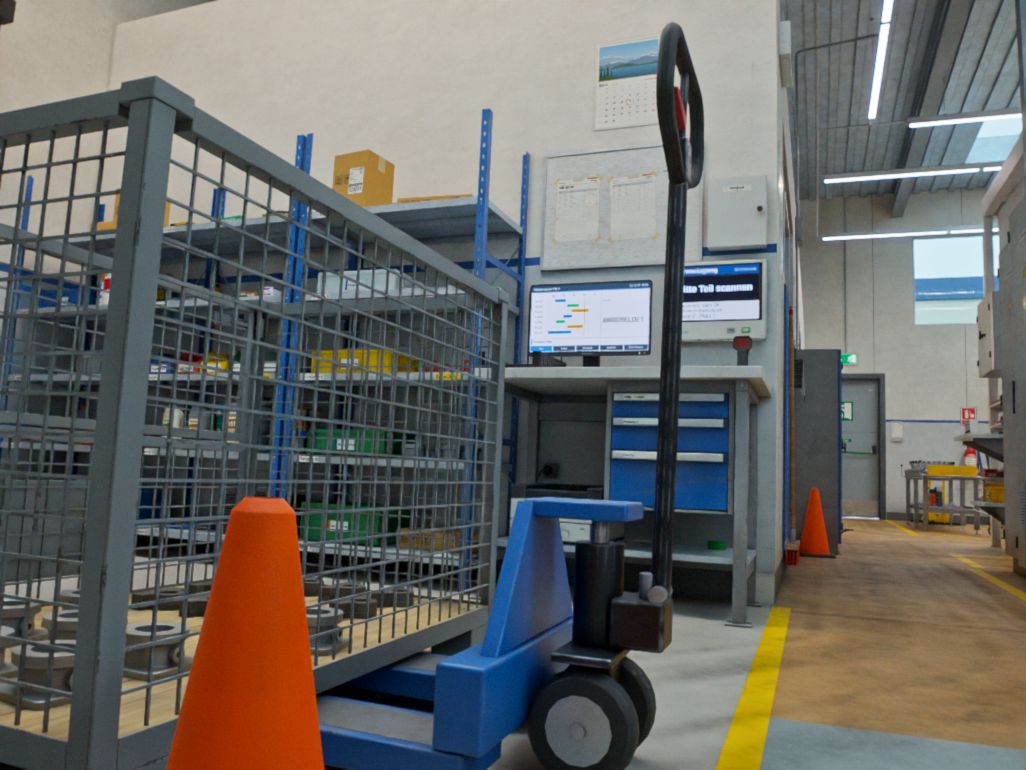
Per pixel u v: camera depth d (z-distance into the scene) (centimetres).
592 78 368.4
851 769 133.0
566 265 360.3
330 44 427.0
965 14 668.3
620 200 354.7
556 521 143.6
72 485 180.7
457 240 382.6
